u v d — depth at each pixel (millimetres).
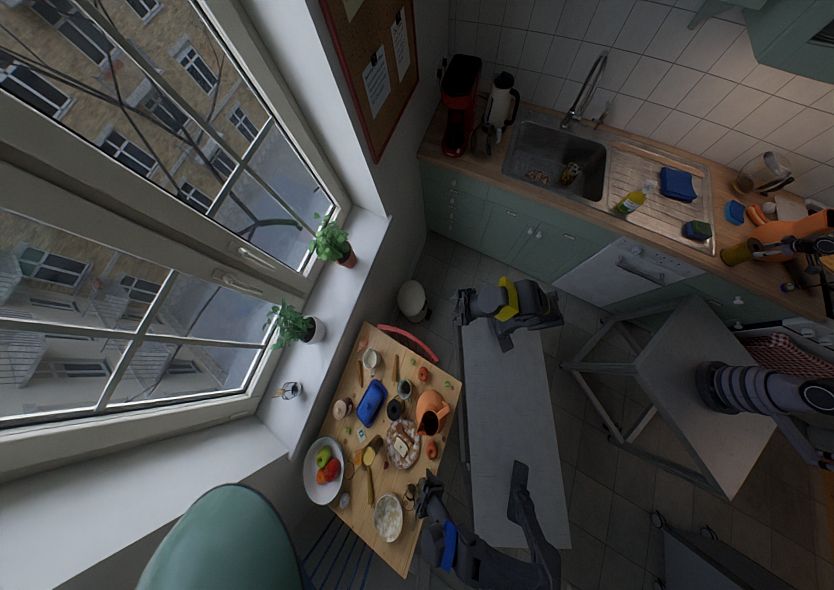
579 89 1034
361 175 881
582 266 1289
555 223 1137
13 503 307
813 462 575
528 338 984
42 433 342
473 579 449
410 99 962
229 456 671
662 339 927
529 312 435
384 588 1078
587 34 865
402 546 826
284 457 827
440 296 1866
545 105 1175
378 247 1068
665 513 1221
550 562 454
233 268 637
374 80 671
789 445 1186
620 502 1280
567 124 1101
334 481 915
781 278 748
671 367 890
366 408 928
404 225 1393
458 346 1591
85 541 330
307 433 954
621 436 1276
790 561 1033
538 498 805
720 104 787
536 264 1555
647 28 755
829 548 1017
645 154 1005
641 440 1356
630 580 1159
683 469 909
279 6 440
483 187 1202
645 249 949
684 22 689
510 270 1842
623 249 1019
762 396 646
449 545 483
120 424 459
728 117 800
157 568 206
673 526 1195
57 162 291
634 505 1262
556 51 967
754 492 1159
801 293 720
